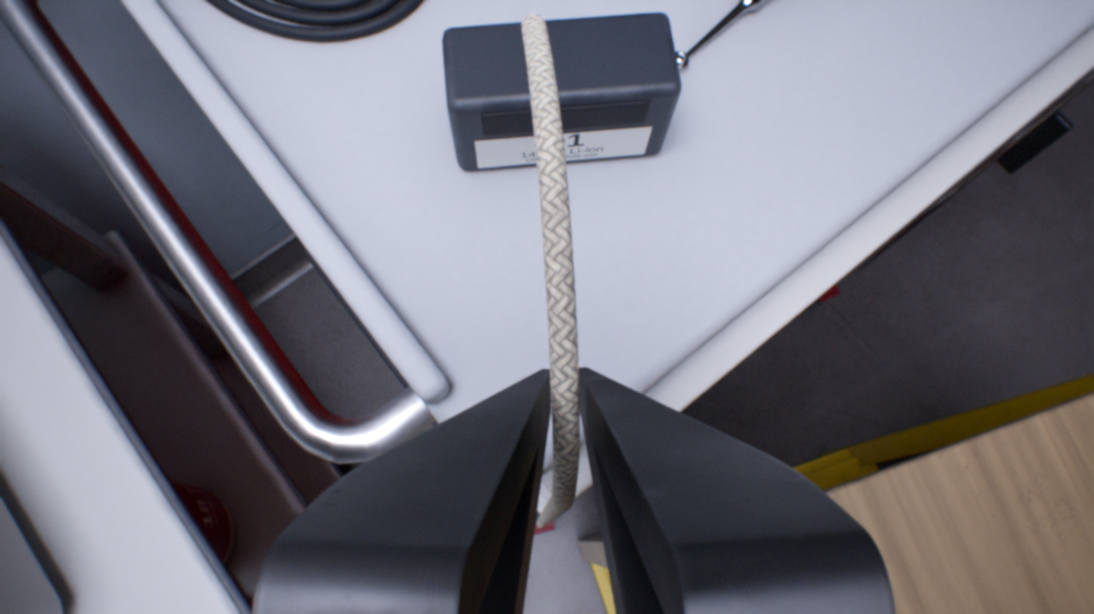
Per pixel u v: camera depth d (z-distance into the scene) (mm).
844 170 374
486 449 100
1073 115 1517
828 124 382
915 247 1426
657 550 79
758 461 92
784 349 1364
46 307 495
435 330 347
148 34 365
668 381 379
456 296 351
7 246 505
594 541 942
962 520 412
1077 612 399
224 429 787
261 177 343
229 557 751
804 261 368
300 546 73
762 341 387
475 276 354
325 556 72
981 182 1469
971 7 404
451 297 351
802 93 386
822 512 77
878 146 379
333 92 380
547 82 140
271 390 416
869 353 1366
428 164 370
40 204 685
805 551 71
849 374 1354
